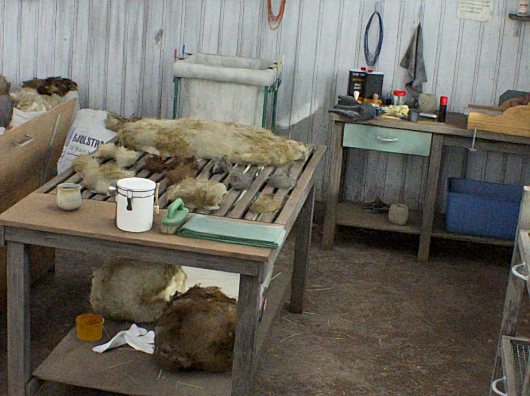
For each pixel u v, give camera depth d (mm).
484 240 5772
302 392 4185
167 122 4589
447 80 6056
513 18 5721
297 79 6213
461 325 5001
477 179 6186
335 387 4252
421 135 5648
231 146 4394
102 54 6381
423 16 5977
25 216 3469
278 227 3506
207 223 3497
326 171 6332
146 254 3378
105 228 3419
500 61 5970
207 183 3732
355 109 5715
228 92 5768
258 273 3331
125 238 3354
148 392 3641
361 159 6278
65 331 4558
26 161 4542
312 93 6216
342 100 5801
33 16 6391
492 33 5934
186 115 5905
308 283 5396
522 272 2754
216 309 3778
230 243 3378
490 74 6002
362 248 6017
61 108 4770
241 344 3429
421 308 5179
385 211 6156
